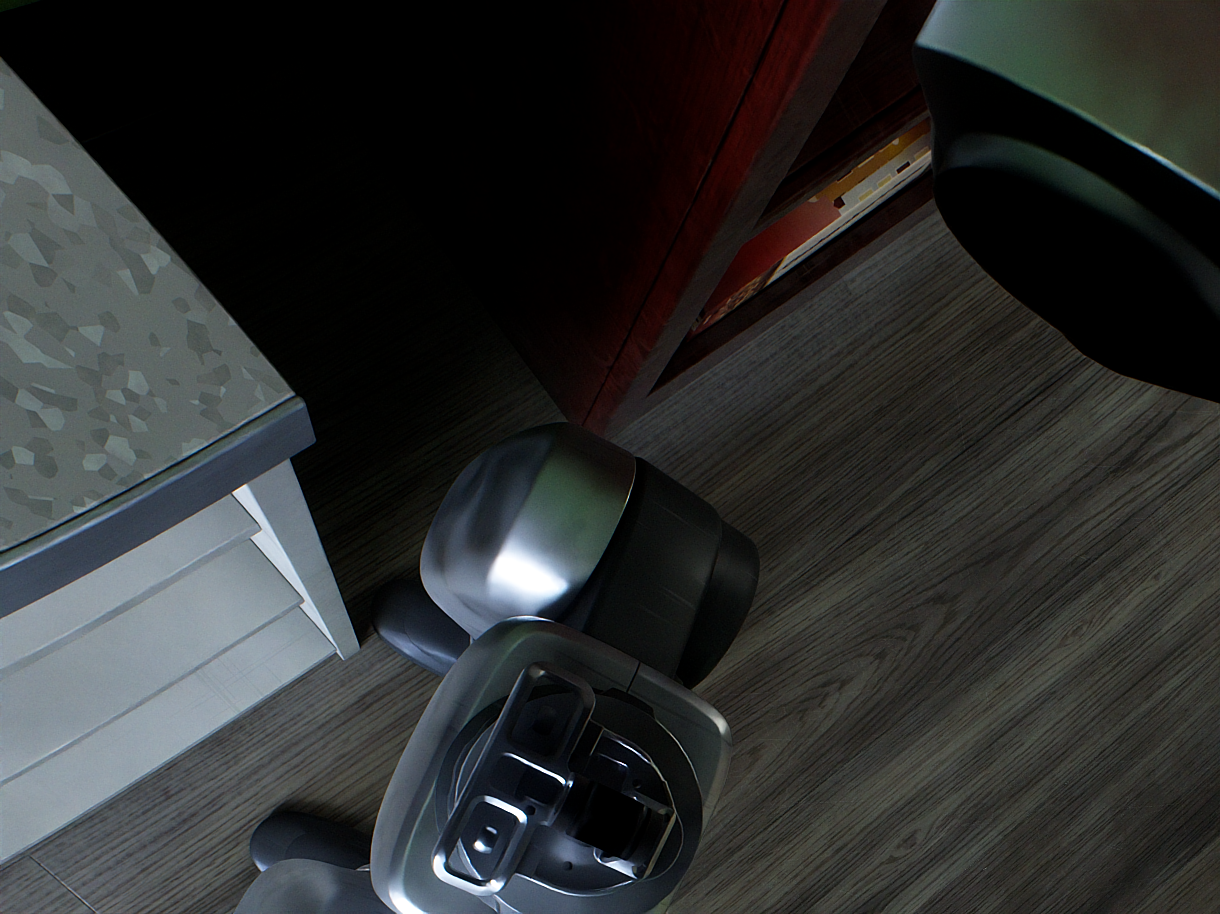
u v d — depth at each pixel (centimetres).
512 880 43.4
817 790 131.4
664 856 44.5
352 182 109.6
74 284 29.8
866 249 119.9
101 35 98.2
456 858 46.3
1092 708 143.4
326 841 111.0
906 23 83.6
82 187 29.8
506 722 41.0
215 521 55.0
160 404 30.5
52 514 29.9
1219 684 149.9
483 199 96.1
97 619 54.0
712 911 128.3
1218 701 150.1
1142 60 15.7
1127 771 146.2
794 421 126.3
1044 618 139.7
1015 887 142.0
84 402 30.0
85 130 103.4
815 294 124.4
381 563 113.0
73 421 29.9
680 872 45.7
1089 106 15.6
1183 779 149.4
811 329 126.0
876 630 132.1
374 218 110.4
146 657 76.6
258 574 78.3
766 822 129.5
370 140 107.9
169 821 108.9
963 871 139.2
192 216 105.8
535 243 93.7
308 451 110.0
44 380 29.7
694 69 62.0
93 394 30.0
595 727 42.3
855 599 130.8
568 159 79.7
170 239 105.4
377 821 48.6
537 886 43.7
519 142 84.0
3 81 29.4
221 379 30.9
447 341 113.3
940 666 135.4
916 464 131.9
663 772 45.0
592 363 101.6
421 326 112.4
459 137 91.7
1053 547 139.2
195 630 77.4
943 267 130.7
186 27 101.6
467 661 47.6
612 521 52.7
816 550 128.6
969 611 136.0
